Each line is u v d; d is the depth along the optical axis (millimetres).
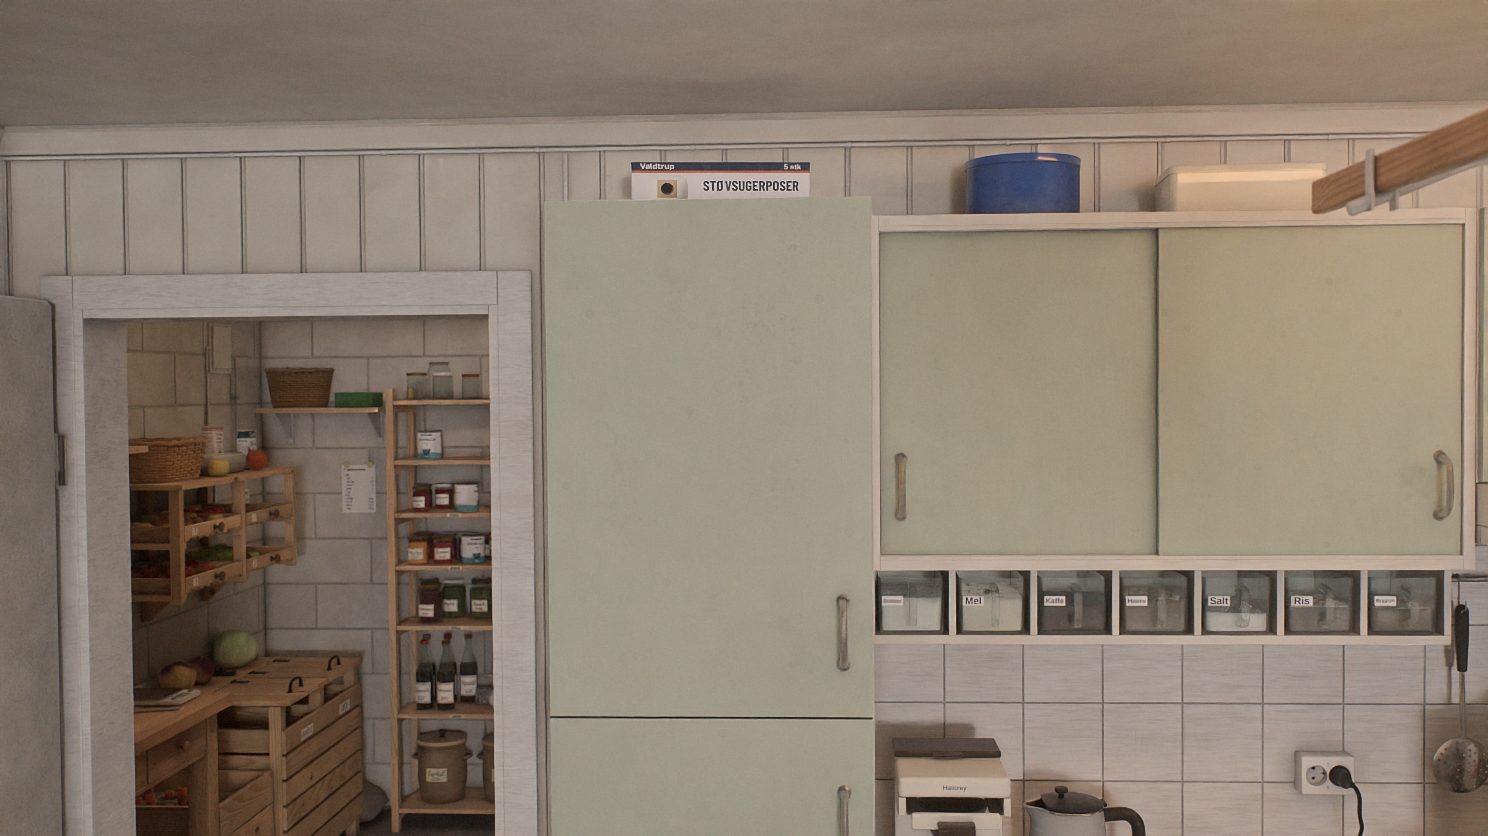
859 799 2105
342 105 2524
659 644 2114
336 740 5508
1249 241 2315
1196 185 2393
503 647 2702
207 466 4979
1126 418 2352
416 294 2693
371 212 2707
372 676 6150
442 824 5929
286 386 5922
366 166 2705
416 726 6101
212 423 5644
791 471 2097
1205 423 2327
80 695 2749
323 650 6158
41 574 2642
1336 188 1166
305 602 6156
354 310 2702
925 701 2671
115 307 2723
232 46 2086
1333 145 2612
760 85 2384
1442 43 2125
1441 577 2402
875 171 2656
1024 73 2308
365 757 6161
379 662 6146
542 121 2644
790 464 2097
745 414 2098
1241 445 2325
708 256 2095
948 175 2650
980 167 2420
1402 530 2315
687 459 2105
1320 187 1203
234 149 2708
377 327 6108
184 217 2730
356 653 6151
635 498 2110
